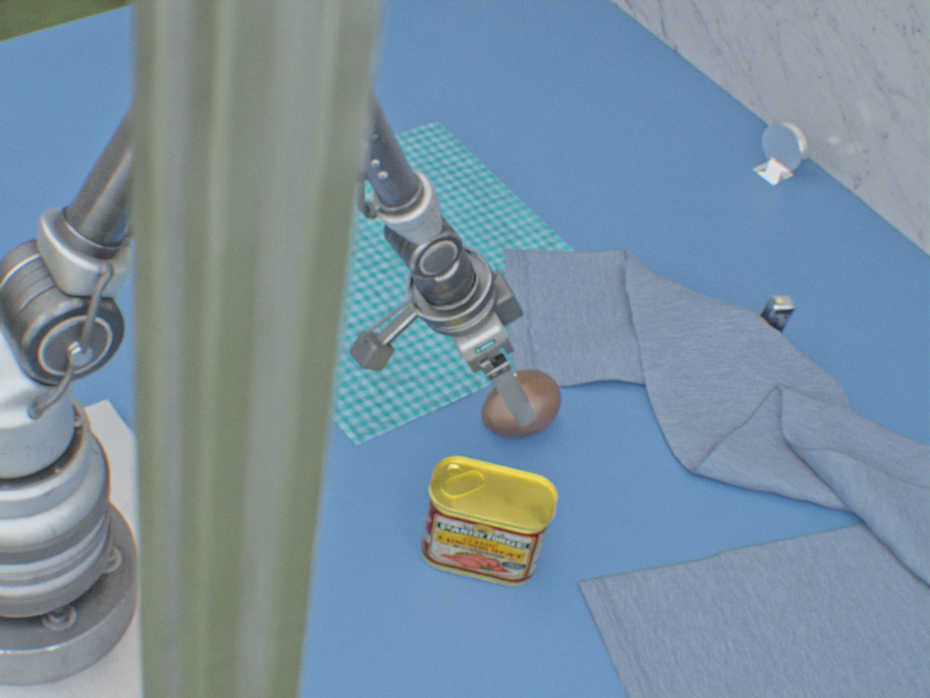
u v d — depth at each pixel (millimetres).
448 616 1260
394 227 1115
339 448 1372
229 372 275
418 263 1146
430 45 1837
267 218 256
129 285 1479
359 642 1230
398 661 1223
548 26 1904
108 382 1388
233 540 312
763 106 1816
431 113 1741
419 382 1441
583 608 1285
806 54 1730
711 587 1313
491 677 1224
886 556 1364
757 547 1351
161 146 256
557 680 1230
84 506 1082
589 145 1739
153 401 300
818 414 1452
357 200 266
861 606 1320
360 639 1232
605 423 1438
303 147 254
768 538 1366
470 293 1247
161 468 314
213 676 343
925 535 1361
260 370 292
